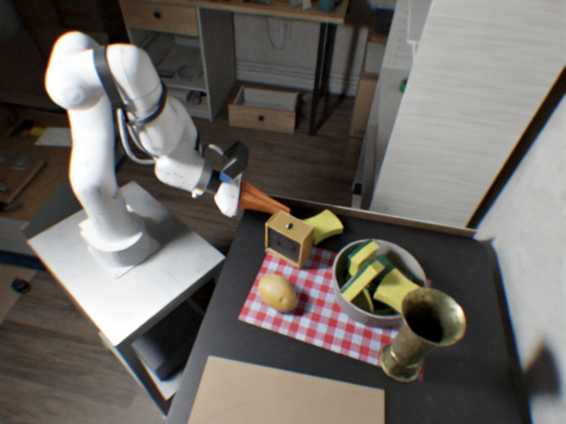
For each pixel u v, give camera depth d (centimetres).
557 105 79.2
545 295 71.8
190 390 68.5
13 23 229.4
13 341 148.2
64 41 63.0
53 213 172.6
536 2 64.9
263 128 243.8
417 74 78.0
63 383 138.5
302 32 253.1
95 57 57.9
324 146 235.9
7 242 175.5
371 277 69.3
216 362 71.5
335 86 274.7
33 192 170.6
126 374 141.3
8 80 218.7
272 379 69.8
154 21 205.4
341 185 213.0
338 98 273.3
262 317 78.2
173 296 85.7
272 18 250.5
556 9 65.0
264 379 69.7
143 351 115.0
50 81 57.8
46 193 170.4
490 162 89.6
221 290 82.3
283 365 72.0
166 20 203.6
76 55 59.0
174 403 67.0
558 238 70.9
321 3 185.7
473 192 97.0
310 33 252.5
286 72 274.8
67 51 60.4
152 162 76.3
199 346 73.9
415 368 69.6
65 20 244.5
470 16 68.4
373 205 107.6
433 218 106.5
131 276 88.8
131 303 84.2
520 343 77.1
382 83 148.1
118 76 59.0
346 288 71.2
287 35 256.1
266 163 223.4
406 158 93.6
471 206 100.5
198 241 96.3
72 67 57.7
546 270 72.8
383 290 70.3
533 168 84.2
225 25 241.1
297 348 74.3
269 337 75.6
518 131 82.5
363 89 172.3
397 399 68.7
